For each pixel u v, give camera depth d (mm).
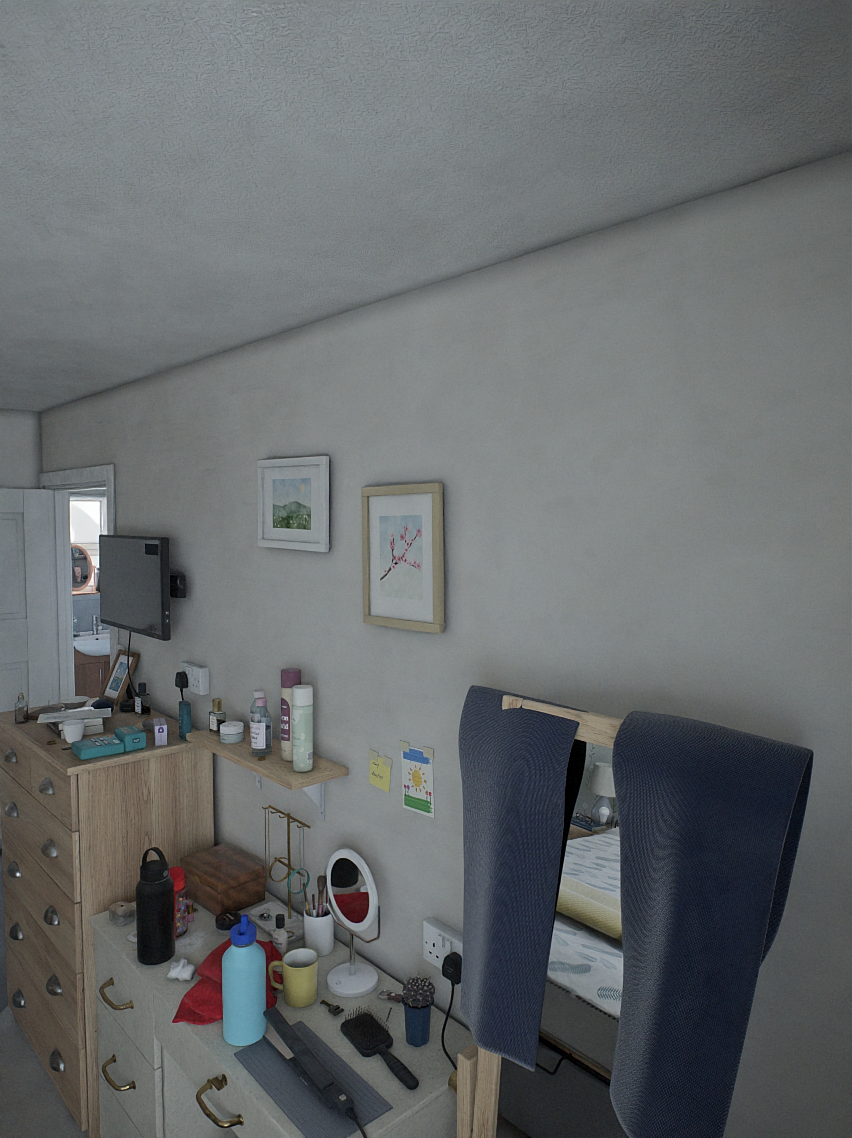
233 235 1345
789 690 1111
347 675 1906
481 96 897
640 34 779
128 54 815
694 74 849
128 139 1001
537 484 1440
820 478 1068
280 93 891
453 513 1608
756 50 804
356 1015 1658
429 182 1130
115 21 760
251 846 2297
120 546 2636
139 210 1235
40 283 1623
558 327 1390
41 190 1157
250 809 2292
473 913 1295
